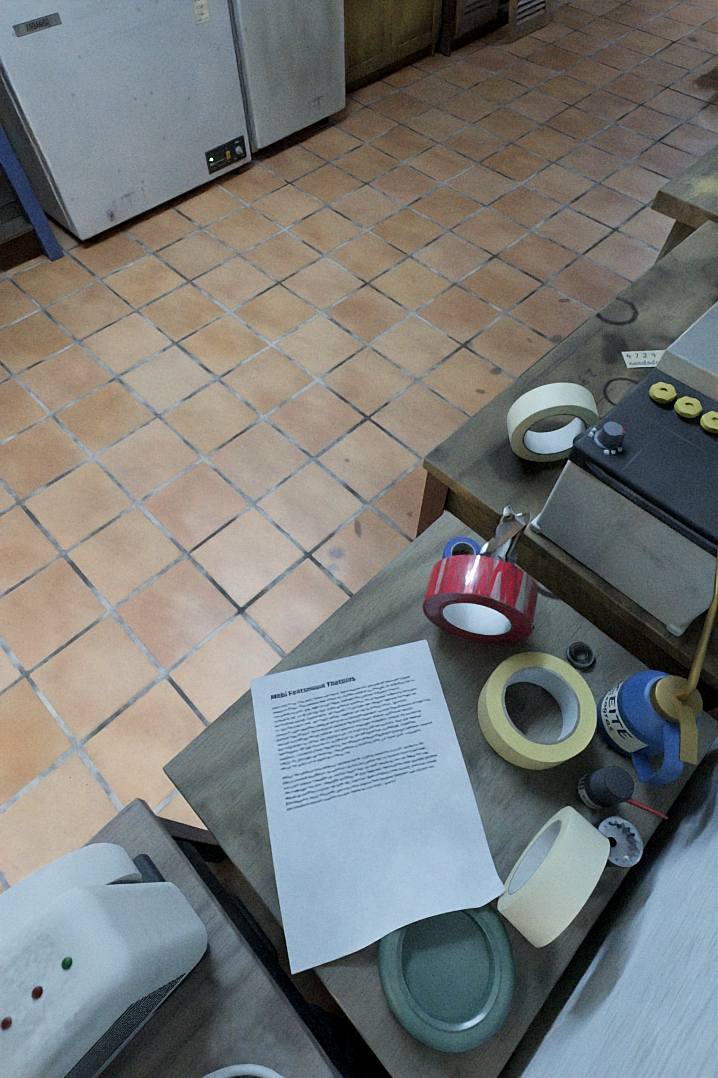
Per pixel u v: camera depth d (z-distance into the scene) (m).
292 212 2.620
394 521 1.783
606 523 0.635
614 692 0.613
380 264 2.434
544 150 2.892
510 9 3.380
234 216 2.601
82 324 2.231
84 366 2.117
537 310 2.288
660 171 2.793
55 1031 0.323
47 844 1.334
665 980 0.435
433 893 0.536
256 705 0.652
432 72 3.310
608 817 0.556
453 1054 0.505
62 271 2.392
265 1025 0.506
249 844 0.583
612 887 0.567
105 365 2.122
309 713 0.648
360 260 2.447
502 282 2.376
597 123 3.022
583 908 0.558
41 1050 0.320
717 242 1.048
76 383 2.073
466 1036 0.488
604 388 0.865
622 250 2.484
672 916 0.491
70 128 2.143
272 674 0.669
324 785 0.610
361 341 2.197
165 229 2.547
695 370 0.441
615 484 0.578
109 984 0.335
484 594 0.590
